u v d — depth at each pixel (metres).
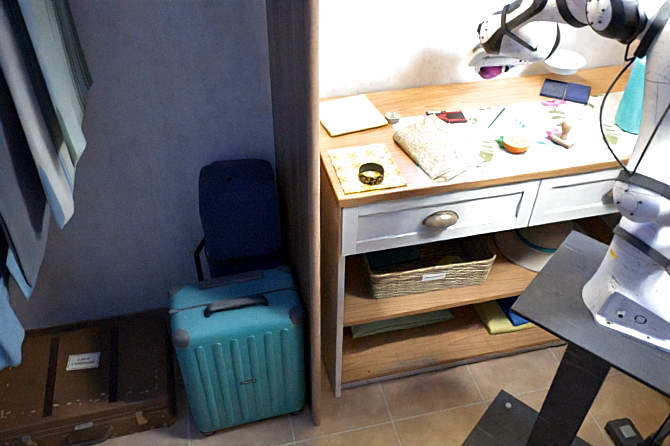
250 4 1.623
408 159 1.596
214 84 1.747
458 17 1.793
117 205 1.935
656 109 1.032
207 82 1.738
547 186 1.621
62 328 2.211
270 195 1.738
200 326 1.633
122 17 1.566
